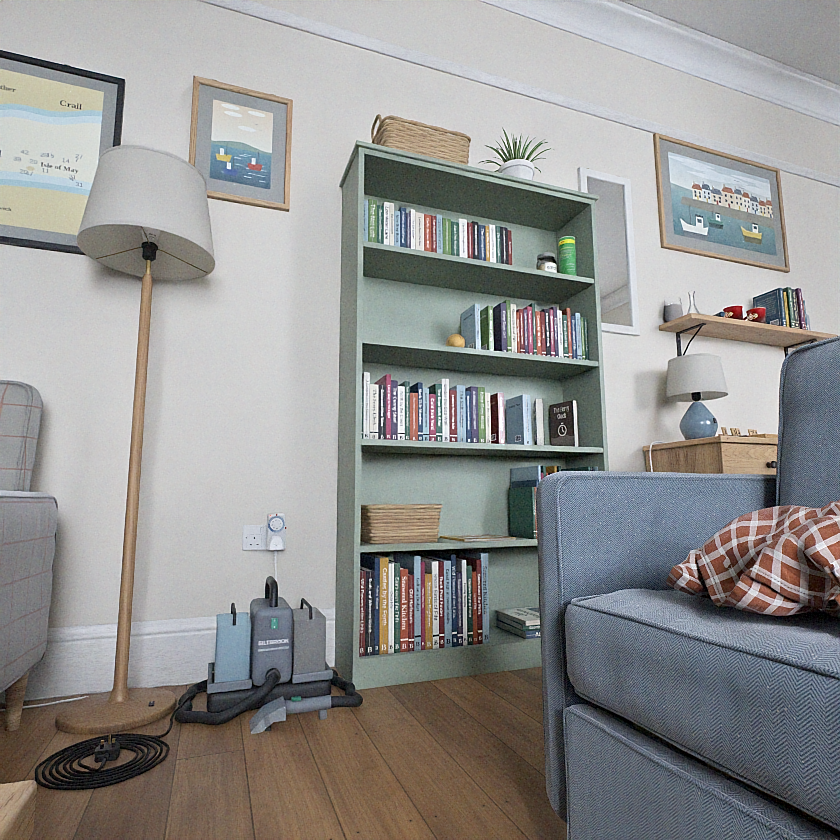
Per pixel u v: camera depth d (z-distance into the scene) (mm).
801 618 644
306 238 2105
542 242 2447
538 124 2579
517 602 2171
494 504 2193
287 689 1541
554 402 2357
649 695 646
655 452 2458
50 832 954
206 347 1923
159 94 1981
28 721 1442
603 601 773
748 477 1042
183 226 1578
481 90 2489
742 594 582
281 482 1953
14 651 1253
